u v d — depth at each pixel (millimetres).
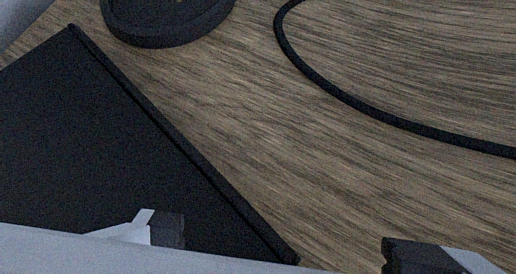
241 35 289
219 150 252
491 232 193
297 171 230
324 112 241
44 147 261
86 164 244
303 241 211
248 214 199
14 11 388
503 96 219
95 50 290
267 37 281
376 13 262
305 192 223
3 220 245
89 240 117
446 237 195
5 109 290
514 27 235
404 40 247
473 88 224
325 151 230
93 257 108
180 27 290
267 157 240
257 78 268
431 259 117
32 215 239
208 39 297
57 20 366
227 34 294
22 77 301
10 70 309
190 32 292
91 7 359
